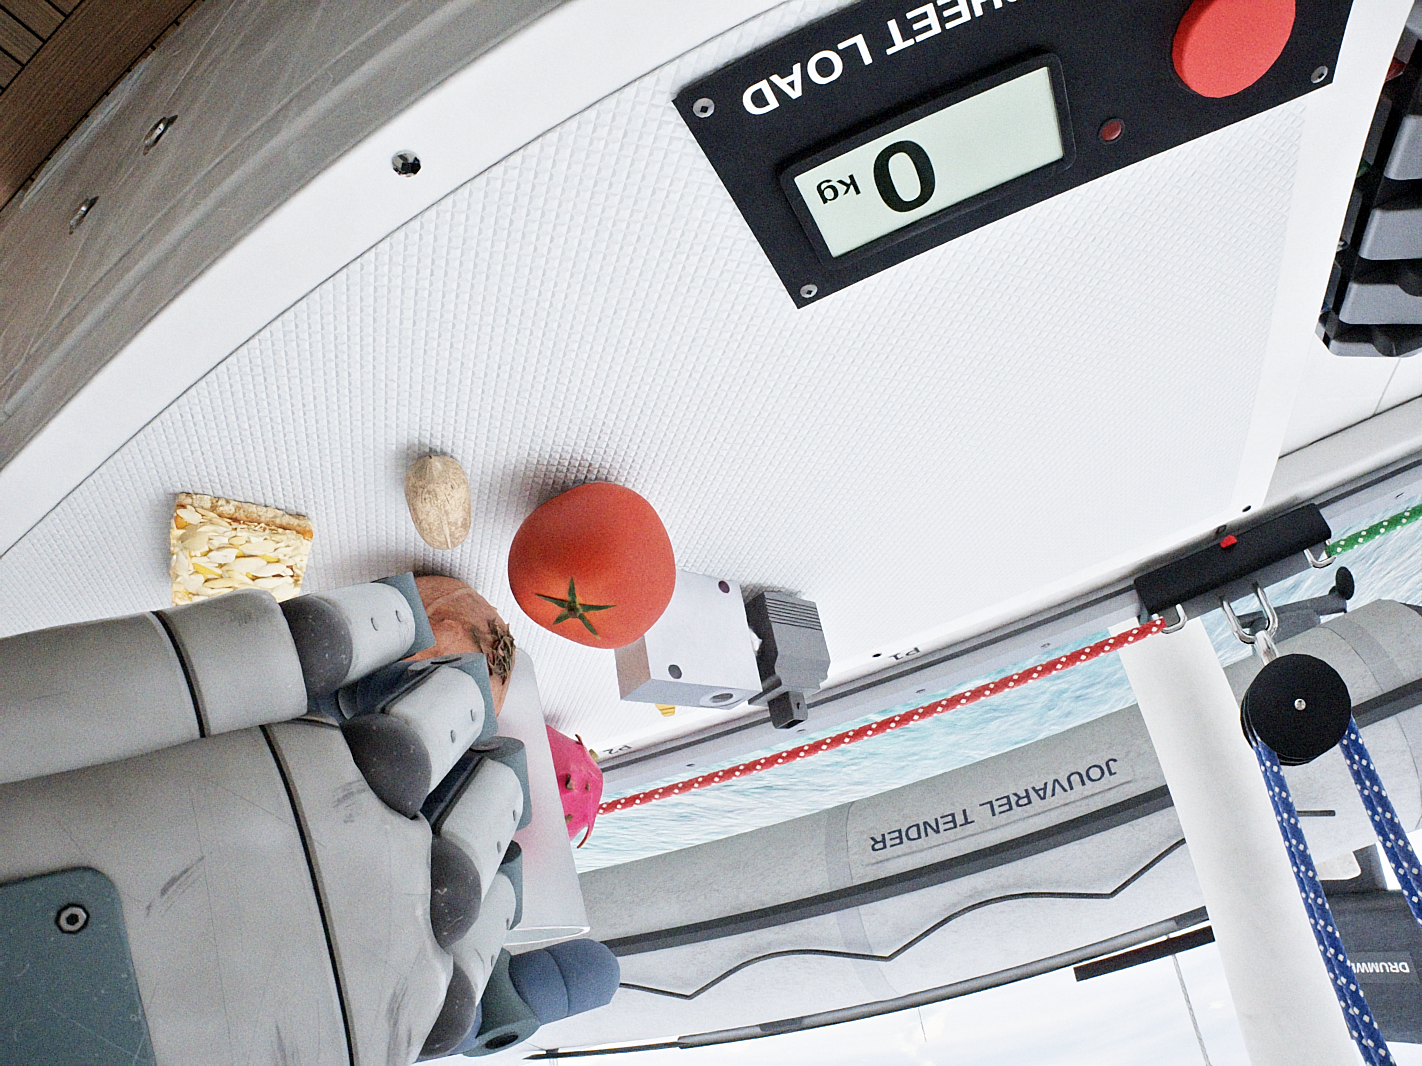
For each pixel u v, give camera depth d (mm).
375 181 186
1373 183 244
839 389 288
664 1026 1453
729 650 370
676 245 222
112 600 318
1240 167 219
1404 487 457
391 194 191
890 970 1294
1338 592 1740
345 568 330
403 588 133
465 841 114
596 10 161
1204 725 625
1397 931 1300
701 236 220
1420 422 446
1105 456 360
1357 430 467
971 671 572
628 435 290
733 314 248
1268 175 223
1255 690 456
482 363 247
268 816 84
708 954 1399
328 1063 85
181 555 273
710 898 1451
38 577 292
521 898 151
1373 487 474
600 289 230
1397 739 1015
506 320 234
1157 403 329
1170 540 463
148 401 229
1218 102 194
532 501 314
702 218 215
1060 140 199
